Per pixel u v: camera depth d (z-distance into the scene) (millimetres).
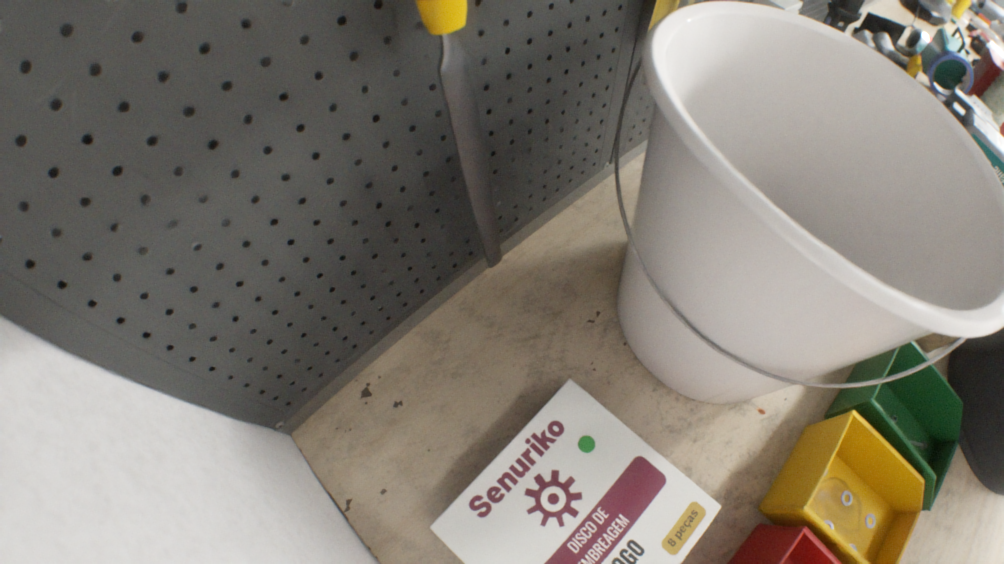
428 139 236
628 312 359
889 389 373
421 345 393
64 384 117
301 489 294
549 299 415
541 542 283
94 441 119
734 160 355
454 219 317
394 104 198
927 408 336
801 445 342
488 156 291
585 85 307
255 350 243
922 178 228
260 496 230
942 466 309
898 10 1012
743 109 302
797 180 340
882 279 277
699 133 151
